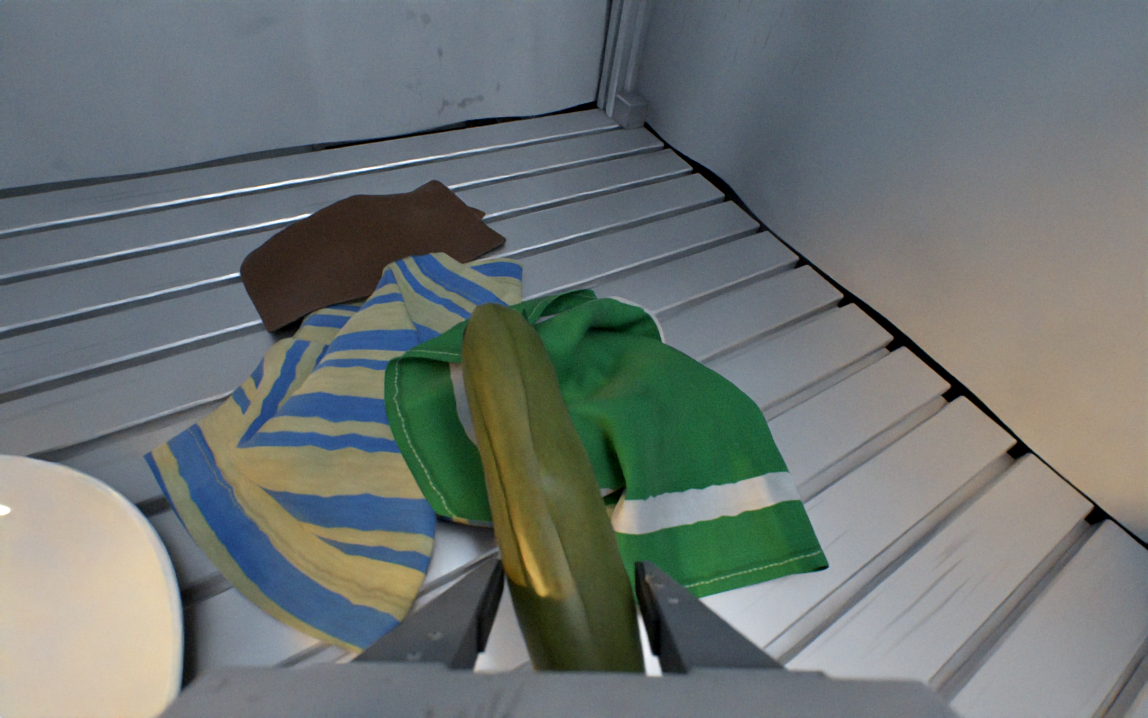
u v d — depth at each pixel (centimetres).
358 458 21.7
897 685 6.6
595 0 47.1
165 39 33.6
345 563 21.7
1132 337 26.1
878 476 29.0
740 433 28.5
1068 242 27.2
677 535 24.7
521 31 45.2
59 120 33.8
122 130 35.7
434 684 6.4
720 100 44.7
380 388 24.2
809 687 6.5
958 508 29.2
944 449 30.8
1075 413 29.1
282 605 20.8
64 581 20.2
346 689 6.3
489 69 46.8
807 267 41.0
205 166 152.4
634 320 31.7
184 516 22.5
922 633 23.7
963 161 30.0
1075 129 25.5
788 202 41.3
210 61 35.8
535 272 36.5
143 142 36.8
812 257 41.2
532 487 13.7
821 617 24.7
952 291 33.3
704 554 24.6
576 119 52.5
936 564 26.0
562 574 12.4
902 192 33.4
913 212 33.4
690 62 45.4
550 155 47.2
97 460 24.0
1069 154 26.1
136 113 35.4
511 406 15.1
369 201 34.3
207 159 40.1
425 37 41.6
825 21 34.5
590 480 14.2
